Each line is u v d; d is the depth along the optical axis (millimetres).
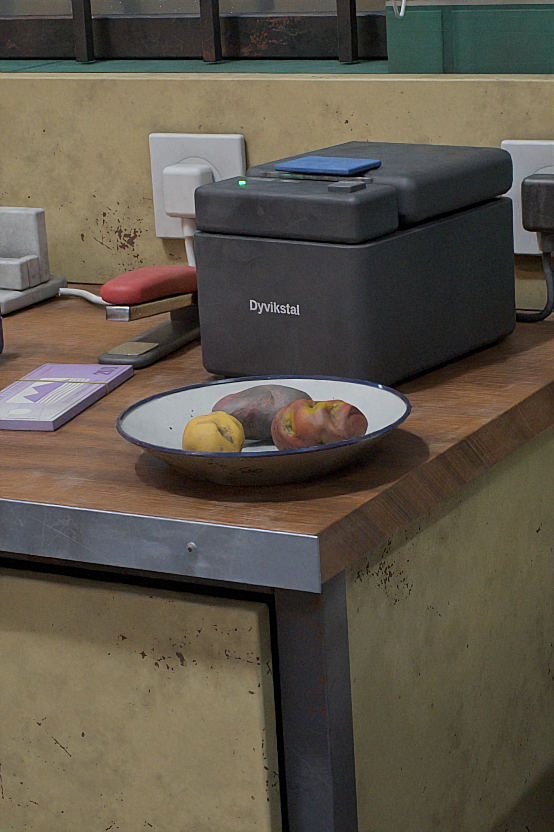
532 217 1527
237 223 1388
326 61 1732
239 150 1658
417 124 1589
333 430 1206
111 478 1230
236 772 1196
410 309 1383
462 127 1572
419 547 1282
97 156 1733
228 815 1206
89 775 1248
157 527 1158
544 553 1462
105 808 1249
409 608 1277
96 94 1719
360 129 1613
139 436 1241
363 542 1163
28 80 1747
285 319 1381
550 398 1387
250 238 1383
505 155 1458
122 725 1227
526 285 1580
